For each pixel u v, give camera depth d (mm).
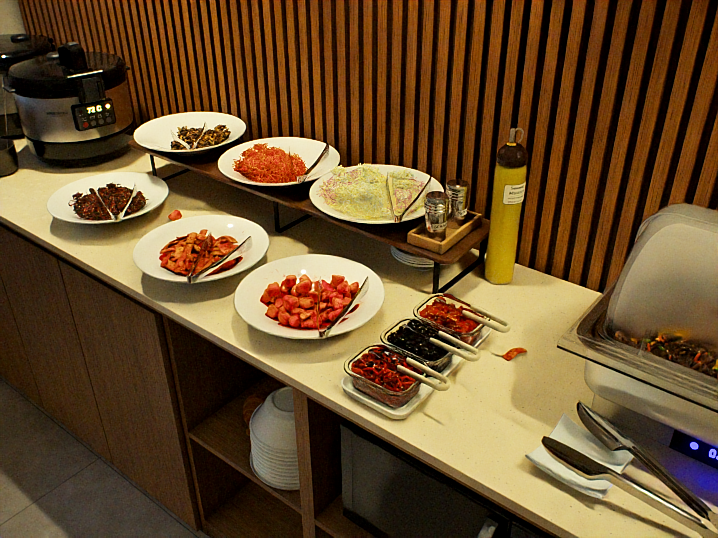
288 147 1925
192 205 1959
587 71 1375
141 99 2389
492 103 1538
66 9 2462
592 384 1154
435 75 1620
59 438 2402
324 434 1504
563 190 1534
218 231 1750
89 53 2260
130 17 2241
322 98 1861
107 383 1999
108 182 1993
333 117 1858
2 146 2191
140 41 2256
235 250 1604
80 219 1791
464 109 1608
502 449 1161
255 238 1694
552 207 1551
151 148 1892
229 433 1827
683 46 1246
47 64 2140
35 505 2158
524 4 1401
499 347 1396
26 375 2455
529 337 1423
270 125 2047
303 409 1427
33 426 2453
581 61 1390
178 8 2072
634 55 1306
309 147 1912
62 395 2297
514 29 1434
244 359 1427
